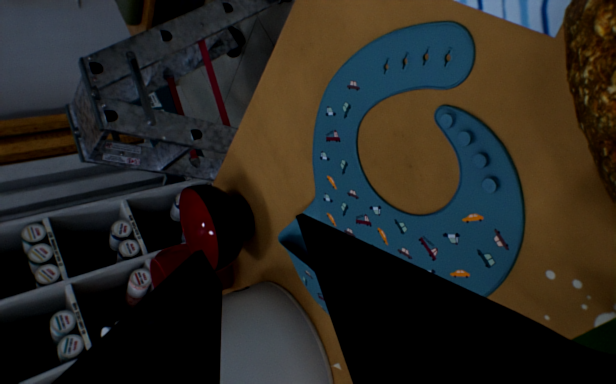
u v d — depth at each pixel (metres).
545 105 0.257
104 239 2.213
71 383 0.059
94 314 2.176
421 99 0.323
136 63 1.297
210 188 0.547
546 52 0.250
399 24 0.323
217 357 0.083
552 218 0.269
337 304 0.054
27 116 2.345
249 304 0.514
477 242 0.312
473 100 0.291
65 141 2.271
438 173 0.326
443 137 0.316
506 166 0.282
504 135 0.280
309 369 0.490
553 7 0.241
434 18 0.300
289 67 0.439
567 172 0.256
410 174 0.347
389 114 0.350
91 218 1.970
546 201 0.270
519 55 0.262
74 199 2.198
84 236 2.084
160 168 1.664
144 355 0.062
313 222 0.082
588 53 0.179
